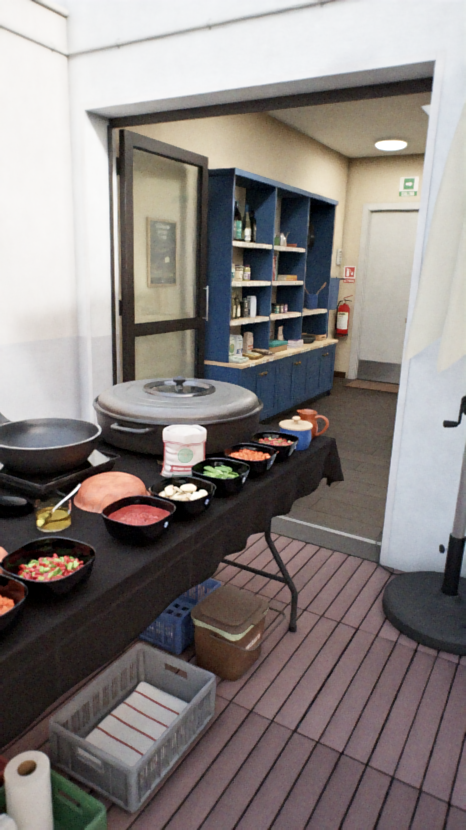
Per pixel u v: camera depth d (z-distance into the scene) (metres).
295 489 1.883
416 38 2.189
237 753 1.631
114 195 3.355
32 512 1.406
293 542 2.898
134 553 1.225
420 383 2.452
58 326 3.287
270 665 1.997
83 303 3.353
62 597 1.013
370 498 3.490
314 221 5.971
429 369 2.420
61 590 1.001
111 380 3.590
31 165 2.956
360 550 2.838
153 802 1.474
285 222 5.415
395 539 2.659
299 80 2.462
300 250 5.278
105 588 1.090
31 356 3.152
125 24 2.824
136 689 1.815
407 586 2.401
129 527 1.204
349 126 5.257
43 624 0.976
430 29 2.159
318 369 5.839
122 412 1.795
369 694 1.878
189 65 2.694
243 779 1.549
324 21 2.346
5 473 1.486
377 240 6.825
